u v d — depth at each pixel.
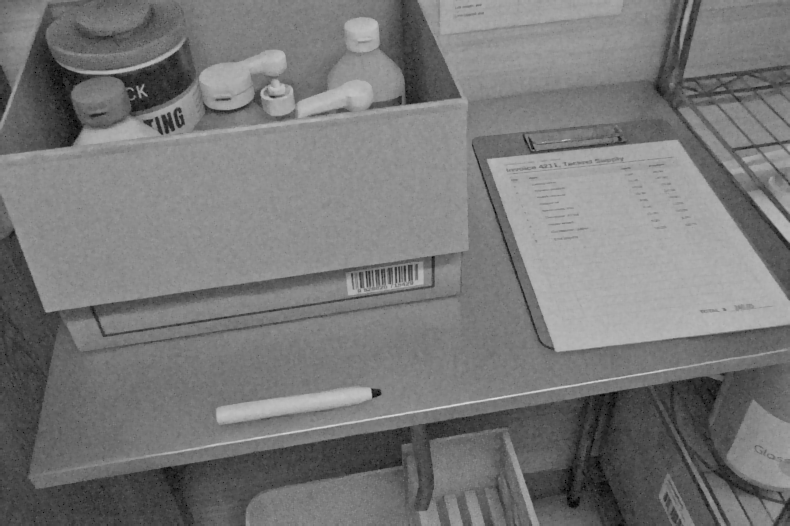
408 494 1.227
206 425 0.602
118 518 1.173
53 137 0.666
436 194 0.594
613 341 0.643
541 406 1.399
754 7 0.917
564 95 0.937
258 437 0.592
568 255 0.722
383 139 0.564
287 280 0.646
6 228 0.777
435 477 1.232
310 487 1.311
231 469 1.362
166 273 0.591
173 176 0.552
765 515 1.058
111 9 0.645
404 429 1.372
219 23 0.749
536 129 0.886
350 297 0.672
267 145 0.552
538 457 1.515
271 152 0.555
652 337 0.645
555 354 0.642
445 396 0.614
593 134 0.862
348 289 0.665
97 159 0.537
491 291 0.698
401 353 0.648
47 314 0.875
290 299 0.661
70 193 0.546
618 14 0.892
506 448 1.159
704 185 0.791
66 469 0.578
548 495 1.616
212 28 0.751
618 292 0.684
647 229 0.745
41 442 0.596
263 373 0.638
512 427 1.428
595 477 1.600
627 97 0.929
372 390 0.607
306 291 0.658
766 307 0.665
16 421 0.987
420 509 1.090
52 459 0.584
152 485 1.131
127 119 0.594
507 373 0.629
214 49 0.766
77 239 0.565
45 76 0.668
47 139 0.649
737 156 0.818
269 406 0.596
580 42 0.908
